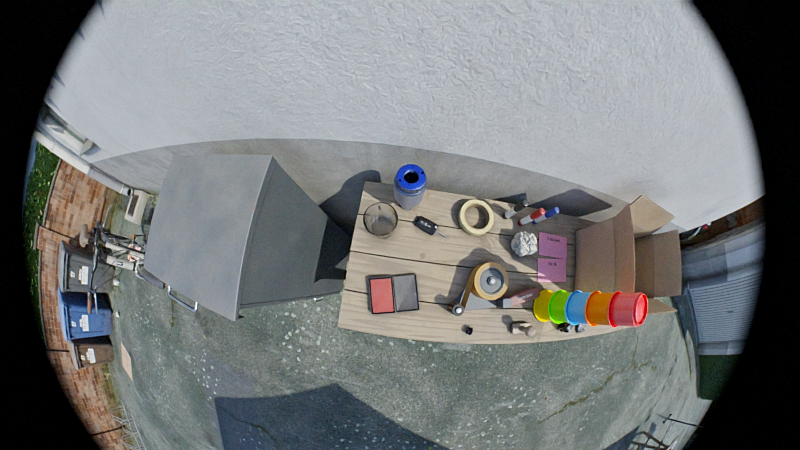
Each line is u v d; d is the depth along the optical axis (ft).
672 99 0.369
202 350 3.774
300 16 0.640
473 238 1.971
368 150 1.768
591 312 1.061
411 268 1.901
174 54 0.626
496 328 1.734
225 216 1.272
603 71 0.557
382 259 1.925
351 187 2.606
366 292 1.845
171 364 3.484
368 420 3.508
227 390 3.505
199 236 1.239
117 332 3.362
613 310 0.867
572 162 1.318
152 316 3.872
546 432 3.084
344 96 1.184
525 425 3.260
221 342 3.896
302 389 3.693
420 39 0.757
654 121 0.587
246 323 4.081
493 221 2.015
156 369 3.303
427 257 1.927
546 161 1.416
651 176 1.007
